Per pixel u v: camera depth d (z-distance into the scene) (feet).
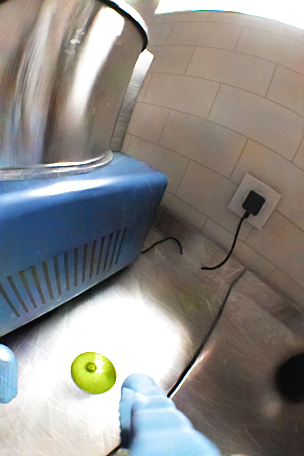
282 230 0.908
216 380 0.561
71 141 0.384
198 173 1.179
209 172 1.125
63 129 0.343
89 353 0.427
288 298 0.951
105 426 0.301
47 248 0.408
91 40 0.210
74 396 0.371
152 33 0.887
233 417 0.377
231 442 0.249
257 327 0.890
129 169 0.619
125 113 0.707
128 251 0.839
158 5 0.663
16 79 0.185
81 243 0.519
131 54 0.335
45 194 0.335
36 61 0.180
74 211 0.421
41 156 0.346
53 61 0.203
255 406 0.415
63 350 0.514
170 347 0.682
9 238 0.292
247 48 0.582
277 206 0.895
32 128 0.285
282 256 0.941
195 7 0.704
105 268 0.750
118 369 0.530
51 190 0.348
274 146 0.793
